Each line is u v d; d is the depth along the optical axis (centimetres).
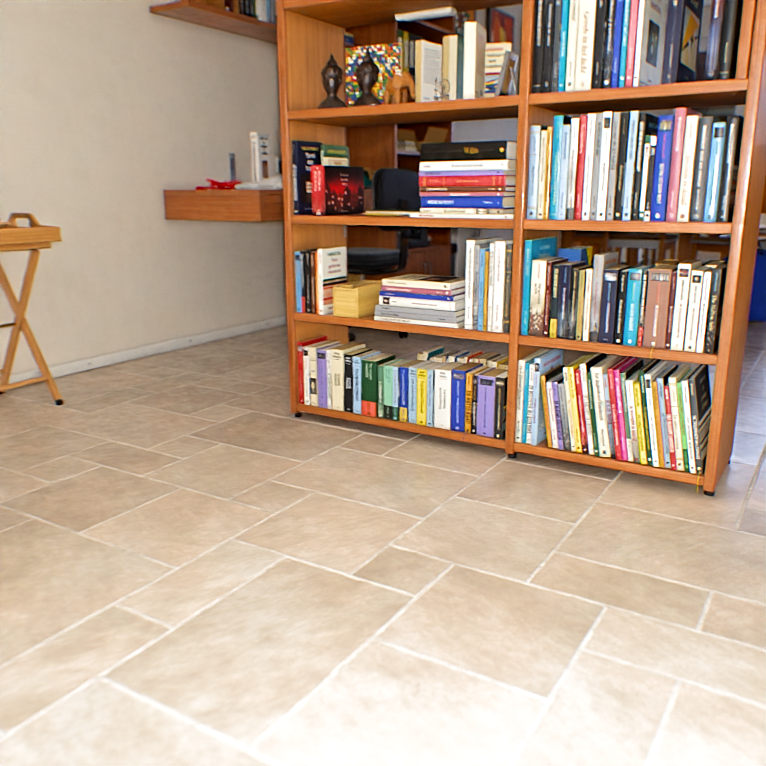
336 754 107.9
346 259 280.0
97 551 168.8
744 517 185.4
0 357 305.4
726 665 127.9
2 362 306.4
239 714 116.1
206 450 234.5
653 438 202.2
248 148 411.9
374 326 241.0
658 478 210.6
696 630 138.1
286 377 325.8
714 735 111.5
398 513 188.3
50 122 310.9
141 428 256.2
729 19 173.2
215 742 110.3
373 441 242.3
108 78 331.6
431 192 221.6
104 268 342.4
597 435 211.0
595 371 207.0
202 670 126.8
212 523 182.8
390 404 245.4
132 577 157.4
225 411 275.7
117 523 183.0
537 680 124.0
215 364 350.7
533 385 217.4
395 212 248.9
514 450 224.2
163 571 159.8
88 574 158.7
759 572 158.8
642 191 190.8
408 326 234.3
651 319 196.4
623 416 205.8
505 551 168.2
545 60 196.1
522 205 206.5
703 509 190.1
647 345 198.3
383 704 118.3
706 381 207.4
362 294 245.7
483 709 117.1
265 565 162.2
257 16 380.8
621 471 216.1
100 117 330.7
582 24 189.7
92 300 339.1
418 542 172.6
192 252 386.7
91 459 226.7
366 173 448.5
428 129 479.9
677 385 196.7
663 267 197.0
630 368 208.2
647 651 131.7
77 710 117.2
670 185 187.1
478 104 207.4
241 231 415.5
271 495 199.5
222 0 354.9
